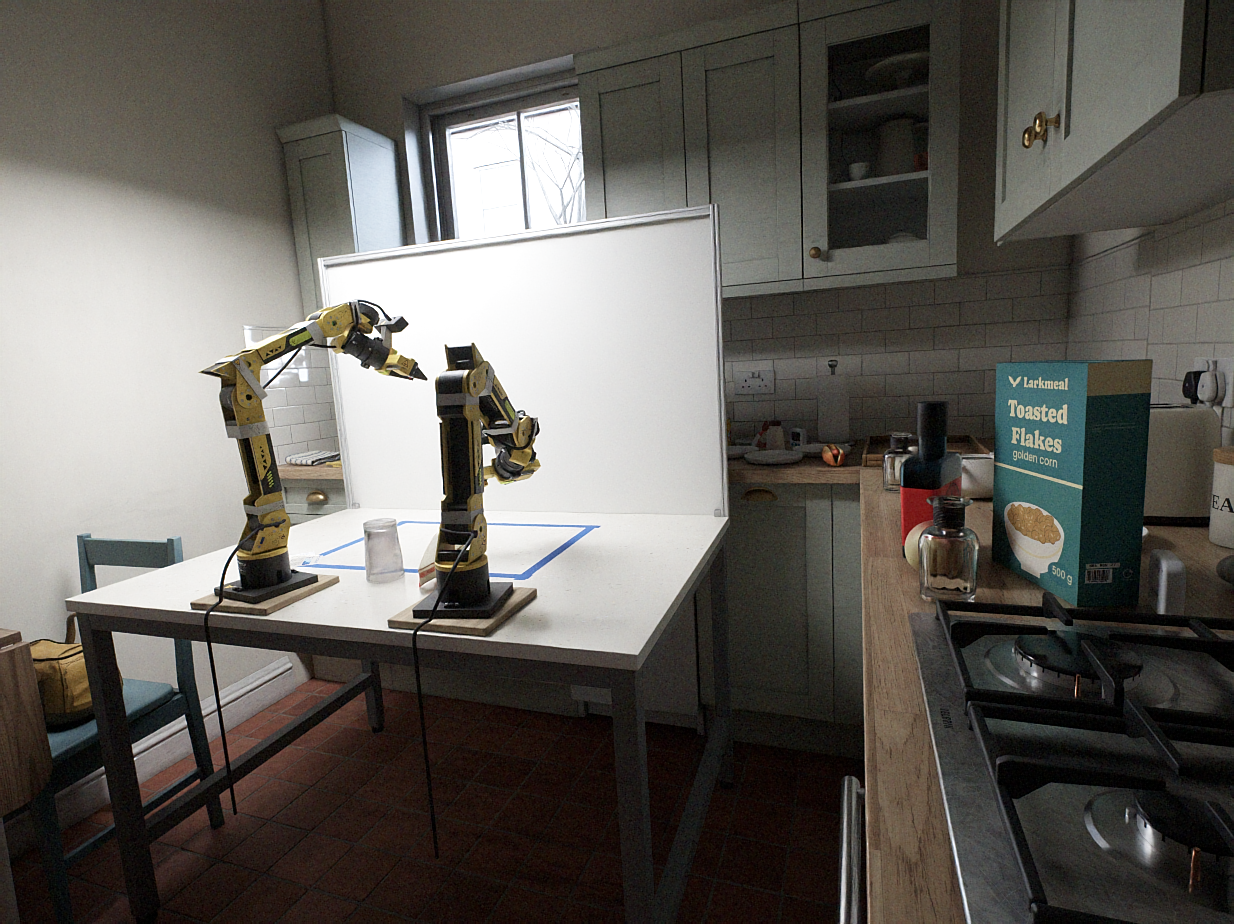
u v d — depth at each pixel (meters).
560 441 1.931
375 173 2.648
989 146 2.043
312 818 1.852
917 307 2.176
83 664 1.560
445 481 1.187
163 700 1.688
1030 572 0.858
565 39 2.459
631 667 0.981
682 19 2.302
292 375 2.633
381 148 2.682
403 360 1.471
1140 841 0.397
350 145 2.518
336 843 1.746
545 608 1.184
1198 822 0.383
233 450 2.392
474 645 1.069
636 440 1.853
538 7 2.476
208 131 2.305
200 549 2.271
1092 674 0.562
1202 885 0.363
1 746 1.305
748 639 1.971
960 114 2.057
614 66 2.088
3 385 1.749
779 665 1.949
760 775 1.925
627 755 1.018
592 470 1.912
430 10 2.632
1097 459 0.741
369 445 2.160
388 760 2.111
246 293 2.446
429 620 1.088
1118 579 0.760
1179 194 1.085
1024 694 0.532
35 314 1.818
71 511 1.899
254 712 2.448
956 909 0.367
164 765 2.130
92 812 1.930
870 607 0.804
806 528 1.851
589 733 2.199
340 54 2.810
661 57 2.030
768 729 2.053
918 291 2.168
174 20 2.192
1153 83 0.687
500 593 1.191
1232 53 0.616
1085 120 0.893
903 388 2.229
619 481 1.889
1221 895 0.356
